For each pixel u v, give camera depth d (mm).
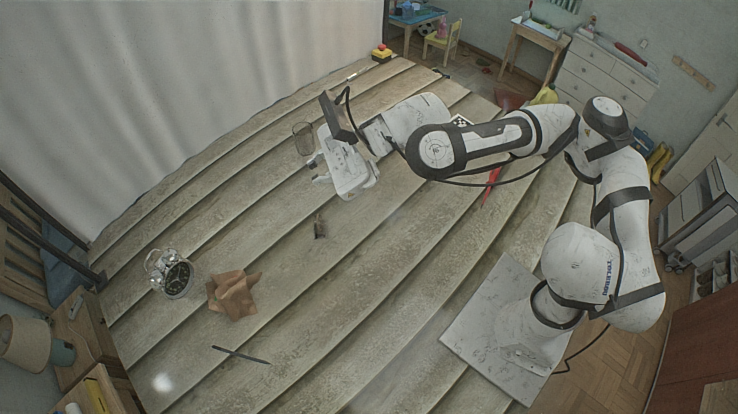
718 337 746
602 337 1342
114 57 523
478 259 755
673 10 1250
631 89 1733
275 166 927
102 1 405
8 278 640
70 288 936
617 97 1885
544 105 552
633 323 294
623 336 1323
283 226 803
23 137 396
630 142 416
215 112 928
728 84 1150
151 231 772
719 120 1293
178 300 657
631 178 383
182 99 787
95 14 409
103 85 541
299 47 1036
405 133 591
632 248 336
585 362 1267
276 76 1049
